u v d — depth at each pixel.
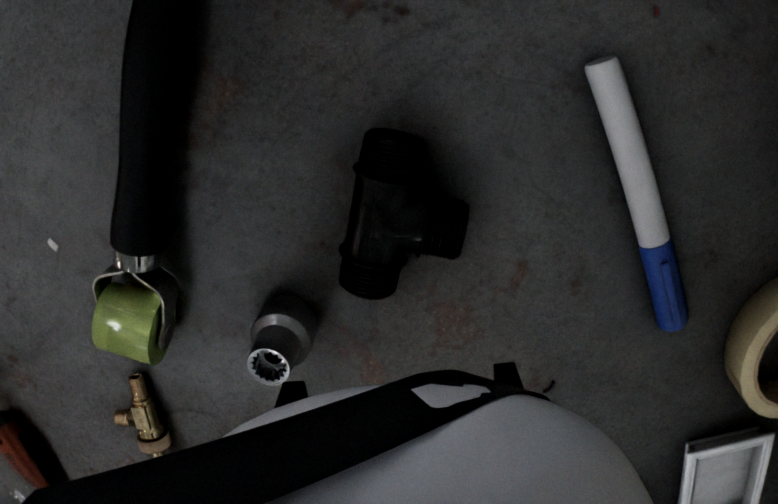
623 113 0.230
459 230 0.246
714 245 0.263
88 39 0.254
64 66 0.260
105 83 0.262
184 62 0.240
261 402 0.324
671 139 0.247
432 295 0.288
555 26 0.234
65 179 0.283
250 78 0.256
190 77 0.258
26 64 0.261
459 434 0.068
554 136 0.253
